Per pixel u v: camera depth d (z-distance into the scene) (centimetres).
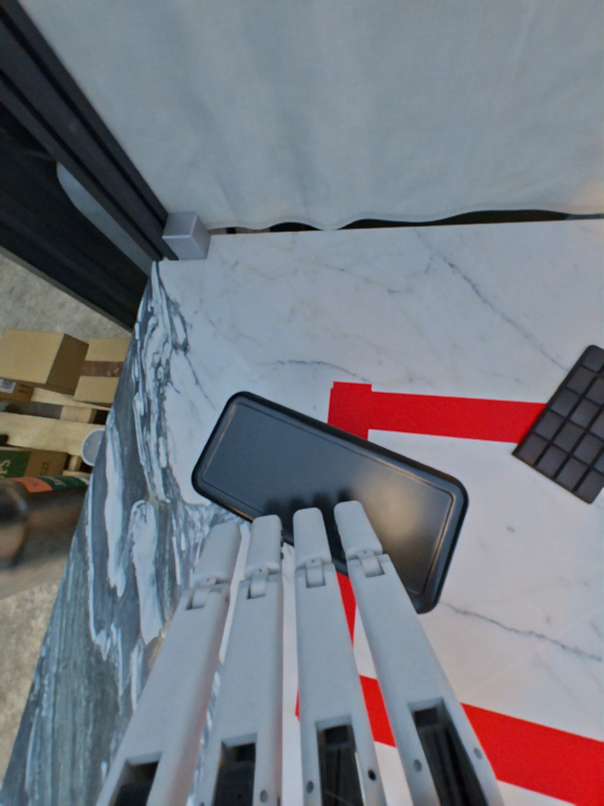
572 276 25.3
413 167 24.6
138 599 25.1
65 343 79.4
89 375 75.7
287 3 16.4
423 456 23.8
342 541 10.6
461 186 25.9
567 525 20.8
